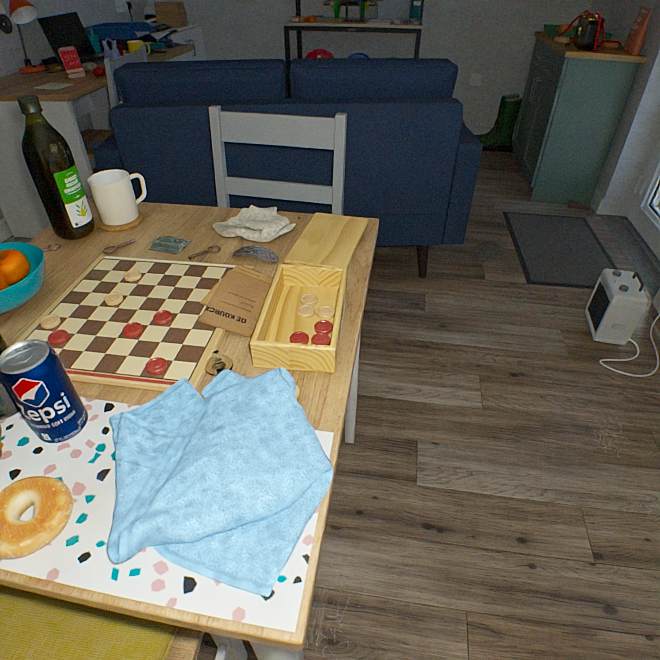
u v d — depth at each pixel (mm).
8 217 2374
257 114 1227
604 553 1151
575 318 1904
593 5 2979
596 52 2276
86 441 536
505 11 3148
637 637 999
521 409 1526
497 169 3201
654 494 1278
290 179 1756
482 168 3213
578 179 2682
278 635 384
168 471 485
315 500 469
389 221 1889
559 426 1470
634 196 2567
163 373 610
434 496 1284
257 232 894
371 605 1065
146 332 675
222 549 432
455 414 1511
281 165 1719
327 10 3326
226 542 437
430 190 1809
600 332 1741
